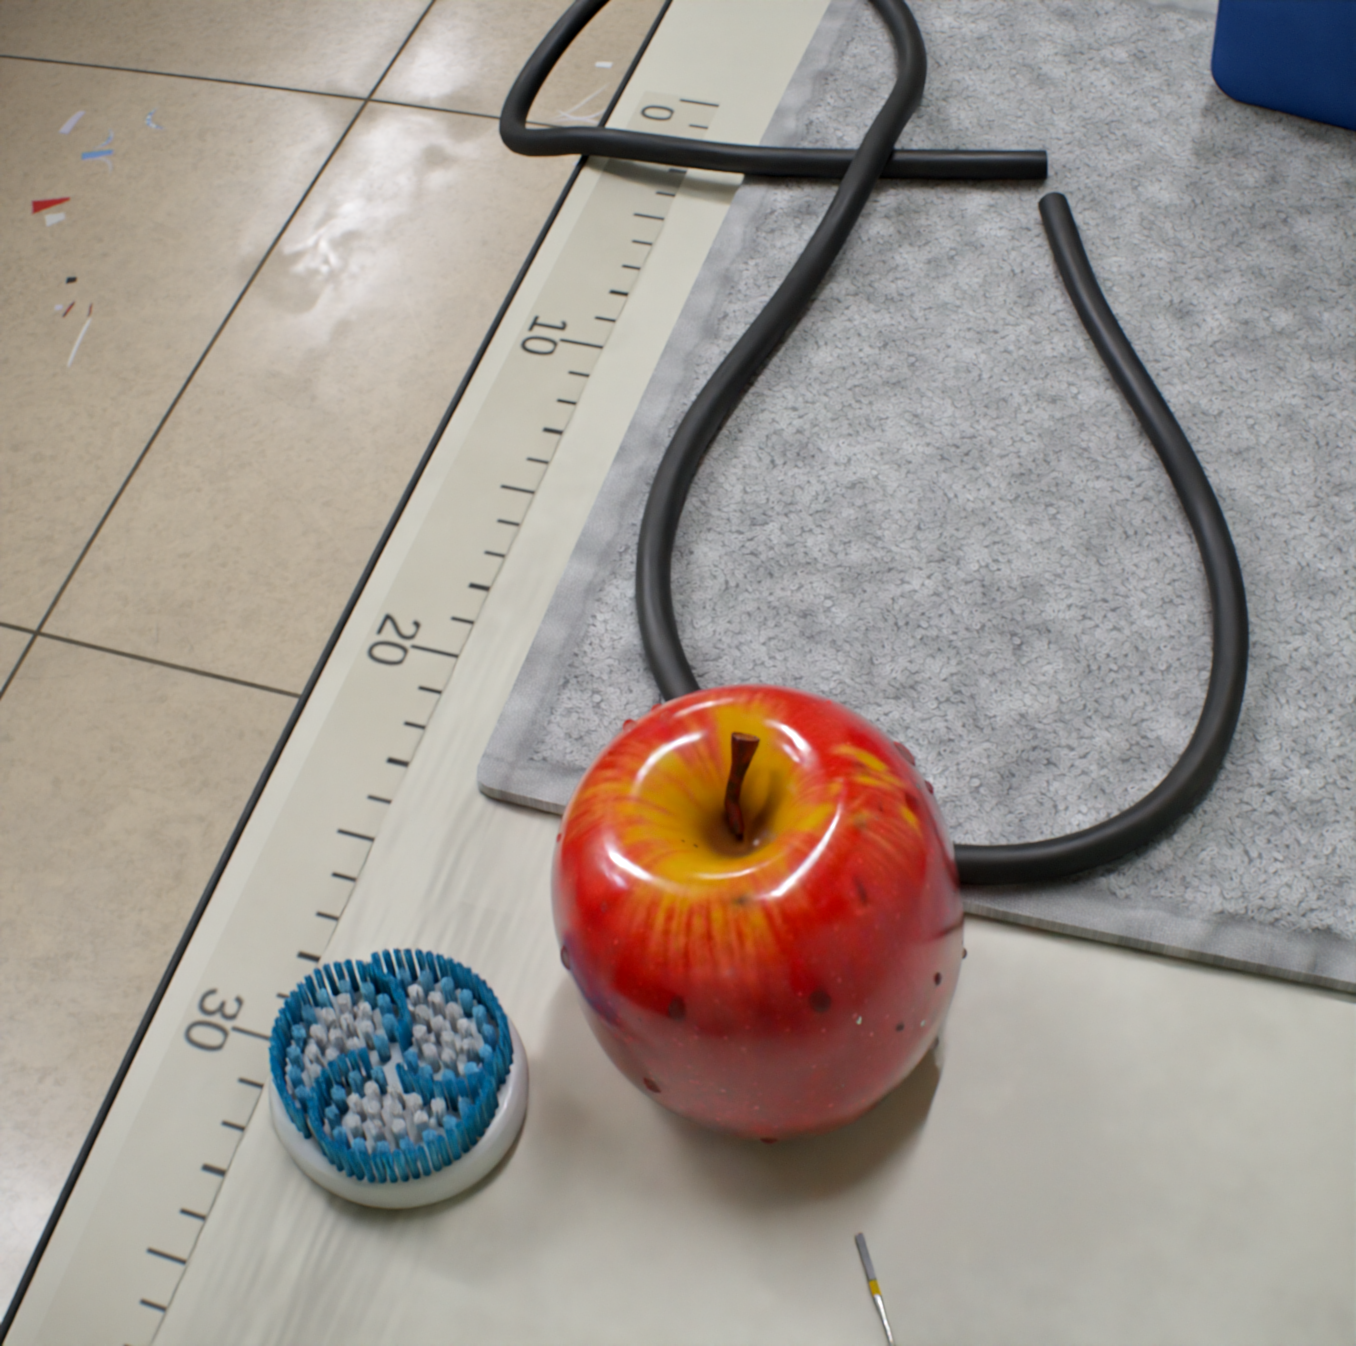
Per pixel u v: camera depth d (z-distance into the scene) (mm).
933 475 511
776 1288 394
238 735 1435
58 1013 1307
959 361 534
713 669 478
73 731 1442
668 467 505
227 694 1457
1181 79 603
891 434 520
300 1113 399
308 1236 403
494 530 511
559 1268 398
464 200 1761
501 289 1692
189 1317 393
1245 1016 425
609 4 1924
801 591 491
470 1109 398
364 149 1809
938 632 483
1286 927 432
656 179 587
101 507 1567
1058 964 435
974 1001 430
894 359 535
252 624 1493
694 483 512
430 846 458
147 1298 395
